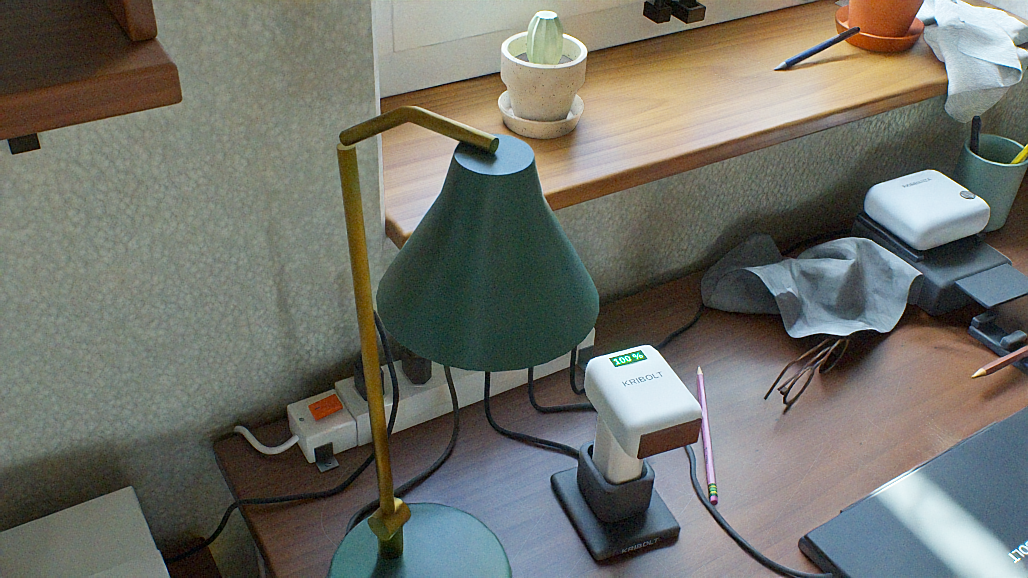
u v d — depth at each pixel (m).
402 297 0.588
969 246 1.198
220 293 0.907
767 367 1.089
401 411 0.979
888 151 1.331
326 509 0.913
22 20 0.519
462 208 0.558
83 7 0.535
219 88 0.800
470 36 1.148
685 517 0.923
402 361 0.994
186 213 0.845
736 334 1.131
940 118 1.352
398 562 0.839
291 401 1.023
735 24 1.361
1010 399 1.065
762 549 0.898
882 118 1.283
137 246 0.839
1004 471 0.953
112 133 0.775
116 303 0.858
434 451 0.974
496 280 0.563
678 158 1.080
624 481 0.881
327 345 1.007
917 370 1.095
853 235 1.244
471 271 0.563
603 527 0.895
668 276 1.233
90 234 0.811
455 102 1.152
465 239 0.561
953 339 1.140
